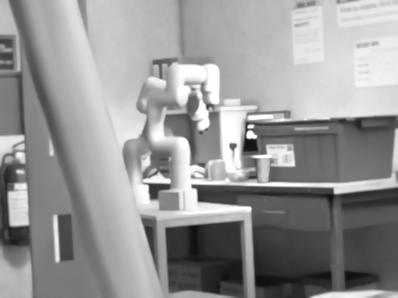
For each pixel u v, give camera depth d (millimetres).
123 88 5494
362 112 4683
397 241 4559
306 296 4447
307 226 3996
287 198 4078
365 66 4648
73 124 382
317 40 4880
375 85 4607
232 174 4375
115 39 5466
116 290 395
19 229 4941
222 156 5123
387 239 4605
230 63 5399
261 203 4202
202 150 5596
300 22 4964
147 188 4610
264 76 5195
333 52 4806
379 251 4647
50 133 389
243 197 4289
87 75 383
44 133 488
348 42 4727
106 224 389
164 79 5453
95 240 391
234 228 5448
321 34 4857
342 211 3973
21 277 5122
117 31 5473
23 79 482
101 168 386
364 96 4668
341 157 3995
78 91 380
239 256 5428
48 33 375
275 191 4113
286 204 4084
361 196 3986
